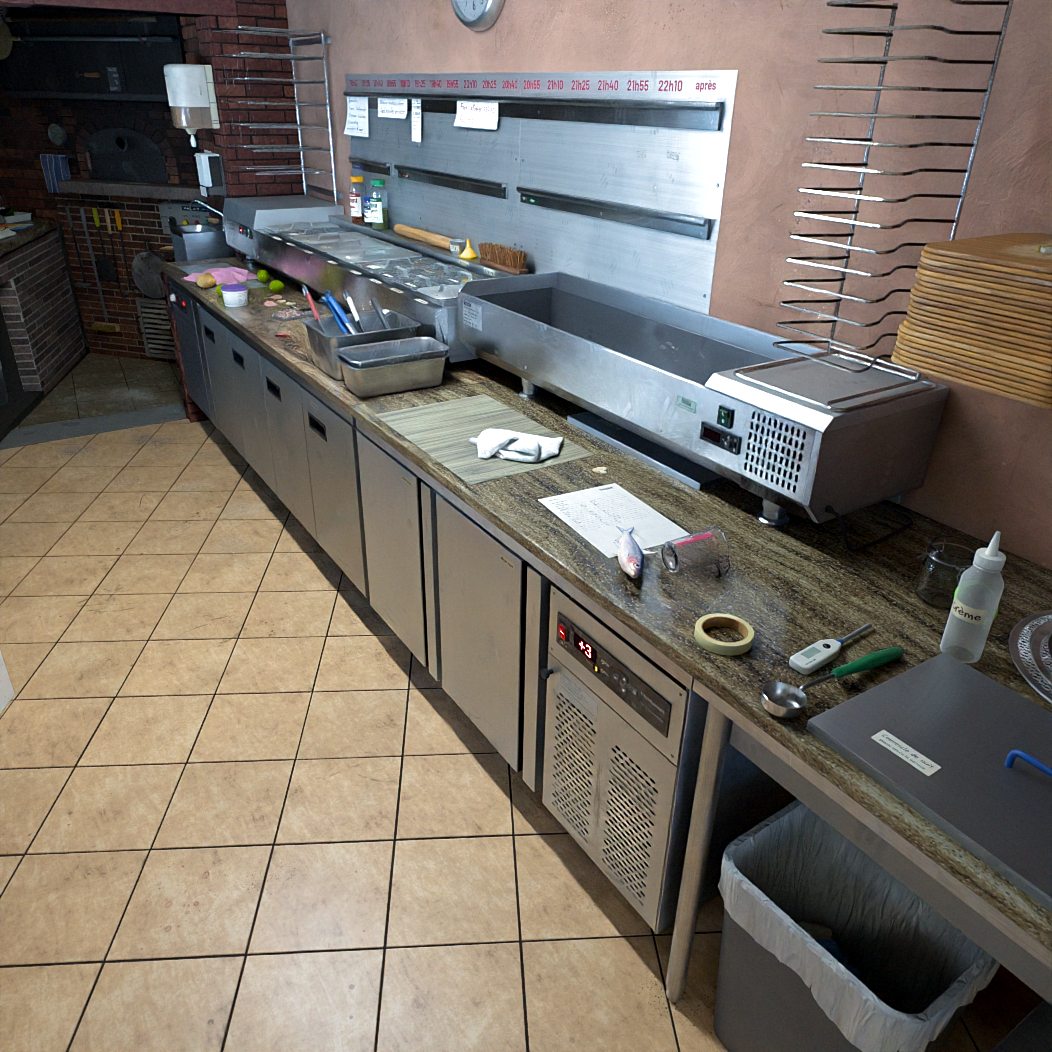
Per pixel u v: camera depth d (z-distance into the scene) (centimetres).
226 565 332.4
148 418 476.0
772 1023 150.8
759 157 200.3
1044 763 113.8
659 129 225.2
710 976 181.2
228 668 273.7
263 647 284.3
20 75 485.0
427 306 263.4
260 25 415.8
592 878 203.2
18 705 255.4
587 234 261.6
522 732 206.1
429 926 190.7
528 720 198.3
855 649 139.8
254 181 443.1
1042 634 141.7
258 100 428.6
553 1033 169.5
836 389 169.5
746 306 214.7
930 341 135.1
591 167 252.3
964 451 174.6
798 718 123.9
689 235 223.9
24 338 490.7
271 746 241.7
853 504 171.0
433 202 339.6
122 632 290.4
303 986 177.3
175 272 409.6
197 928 189.0
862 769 114.2
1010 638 142.3
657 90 222.4
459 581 212.7
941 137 163.1
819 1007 138.0
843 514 170.3
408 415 235.7
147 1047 165.4
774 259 203.8
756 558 166.7
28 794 223.6
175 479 404.0
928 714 122.5
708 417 179.4
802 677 132.7
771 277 205.8
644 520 180.6
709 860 172.3
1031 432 162.2
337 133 403.2
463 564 208.2
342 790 227.1
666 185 228.0
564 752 186.8
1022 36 147.2
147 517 367.9
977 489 174.2
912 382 170.3
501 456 209.3
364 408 240.5
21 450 432.0
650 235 237.9
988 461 170.8
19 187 547.2
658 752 155.1
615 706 163.9
